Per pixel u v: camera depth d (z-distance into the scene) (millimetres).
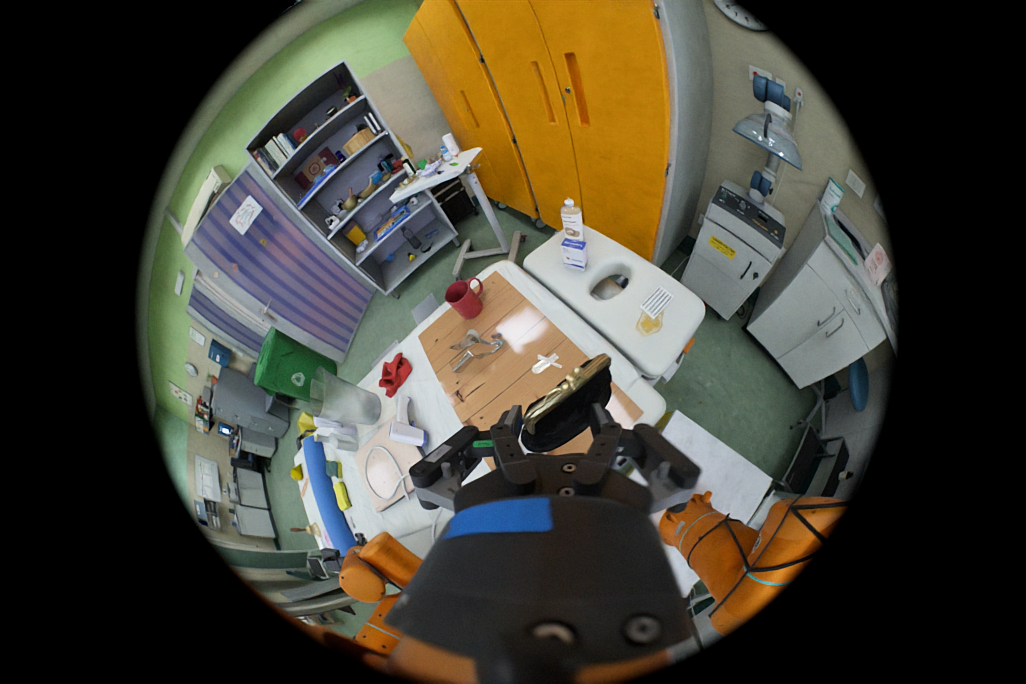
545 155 967
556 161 945
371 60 675
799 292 388
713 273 829
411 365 653
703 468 323
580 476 67
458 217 2164
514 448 96
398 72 928
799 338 442
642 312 511
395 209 1833
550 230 1796
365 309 2110
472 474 436
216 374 893
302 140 642
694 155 571
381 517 403
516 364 549
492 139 1182
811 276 297
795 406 489
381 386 600
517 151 1143
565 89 527
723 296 839
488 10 256
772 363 705
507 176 1450
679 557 203
